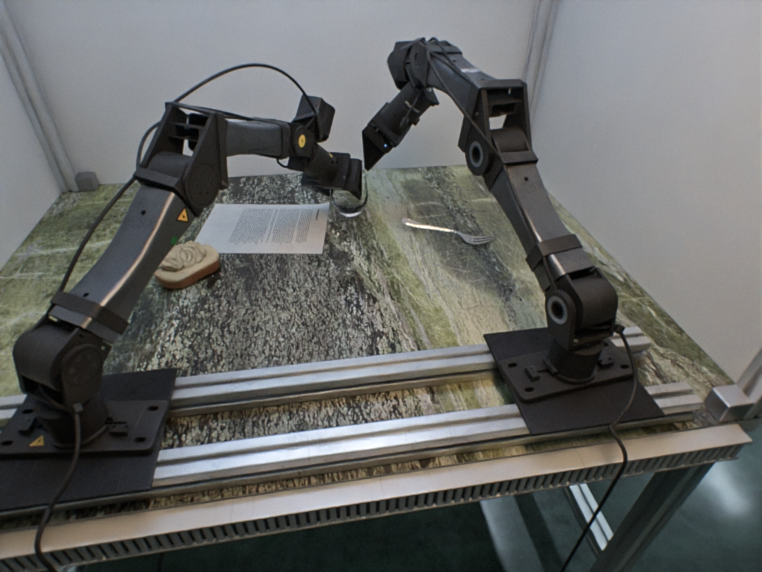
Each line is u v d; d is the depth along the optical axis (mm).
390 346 791
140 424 594
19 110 1050
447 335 815
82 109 1128
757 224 680
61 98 1106
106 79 1098
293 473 595
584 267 627
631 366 688
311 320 838
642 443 656
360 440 601
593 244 1055
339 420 673
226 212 1135
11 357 755
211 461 574
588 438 657
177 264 885
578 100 1084
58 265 954
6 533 545
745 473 1462
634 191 928
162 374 672
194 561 1233
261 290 903
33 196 1074
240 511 570
